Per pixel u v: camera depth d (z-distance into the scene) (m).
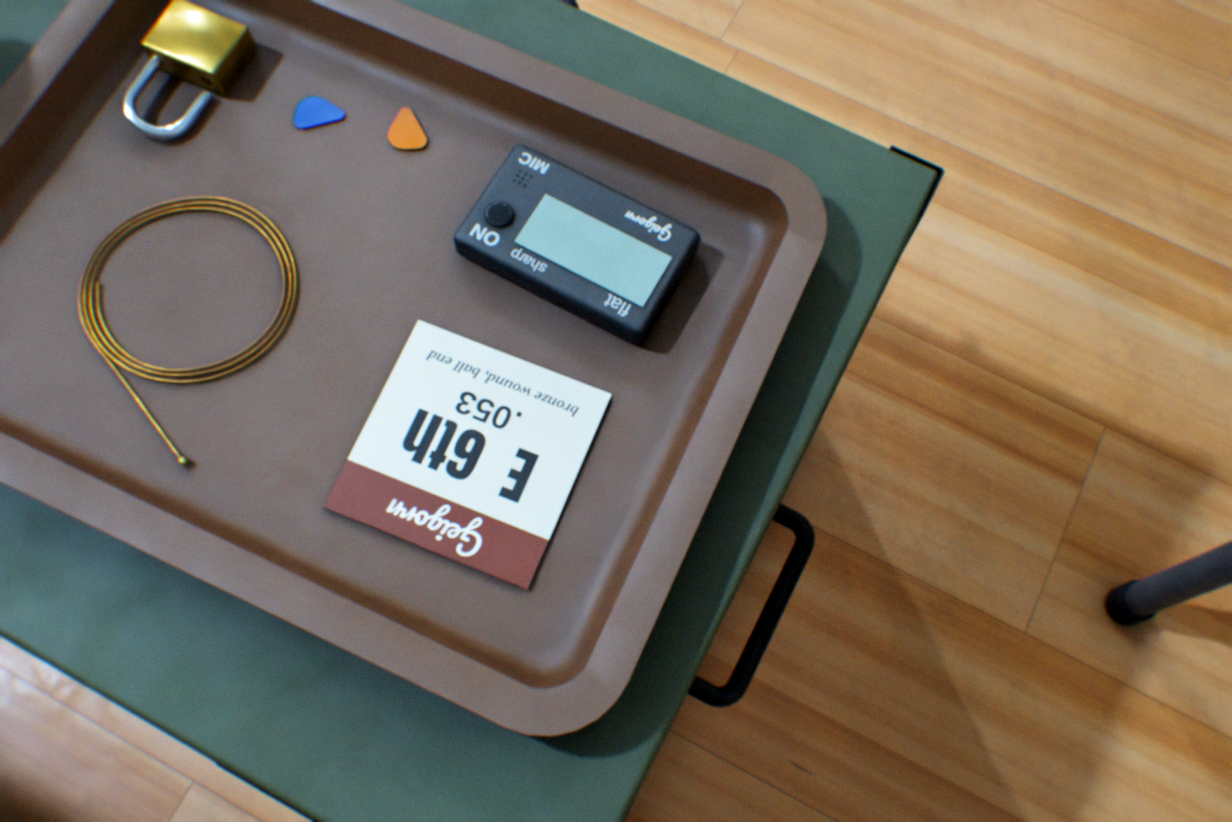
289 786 0.462
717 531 0.505
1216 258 0.959
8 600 0.485
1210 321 0.938
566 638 0.483
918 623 0.842
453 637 0.477
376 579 0.490
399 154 0.565
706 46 1.020
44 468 0.480
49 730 0.796
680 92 0.587
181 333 0.527
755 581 0.849
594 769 0.468
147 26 0.585
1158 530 0.873
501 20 0.600
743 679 0.650
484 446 0.510
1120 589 0.828
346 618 0.462
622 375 0.527
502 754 0.469
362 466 0.505
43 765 0.788
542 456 0.509
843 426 0.895
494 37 0.596
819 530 0.865
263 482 0.503
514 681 0.455
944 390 0.909
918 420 0.899
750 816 0.790
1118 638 0.842
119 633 0.481
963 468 0.886
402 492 0.501
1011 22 1.040
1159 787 0.806
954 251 0.954
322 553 0.493
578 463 0.509
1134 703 0.826
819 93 1.006
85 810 0.778
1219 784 0.808
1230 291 0.948
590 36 0.598
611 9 1.031
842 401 0.903
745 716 0.814
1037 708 0.822
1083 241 0.961
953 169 0.982
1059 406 0.907
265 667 0.478
